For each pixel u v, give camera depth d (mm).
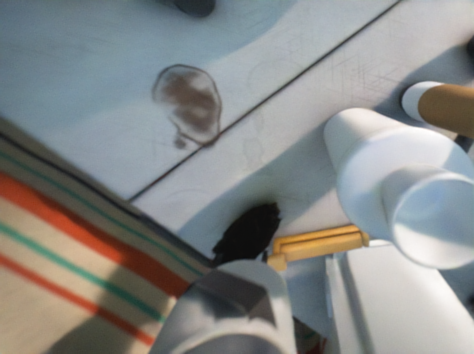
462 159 94
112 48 161
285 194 171
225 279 86
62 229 170
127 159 160
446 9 190
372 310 126
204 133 166
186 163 165
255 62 171
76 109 157
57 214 175
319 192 174
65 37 158
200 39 167
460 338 113
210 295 82
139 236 202
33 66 155
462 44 190
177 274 196
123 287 164
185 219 163
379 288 139
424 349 108
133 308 158
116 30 161
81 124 157
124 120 160
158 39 164
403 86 184
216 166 166
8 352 114
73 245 166
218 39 169
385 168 88
